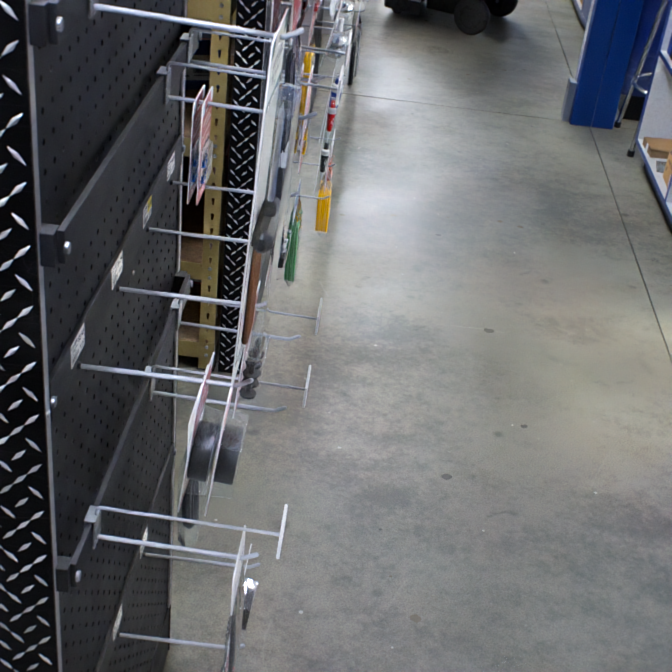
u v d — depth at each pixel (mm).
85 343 1039
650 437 2684
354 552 2227
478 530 2324
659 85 4008
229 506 2305
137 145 1085
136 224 1208
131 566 1460
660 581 2250
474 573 2212
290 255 2611
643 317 3199
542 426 2675
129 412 1327
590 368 2927
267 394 2666
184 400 2608
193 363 2746
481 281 3281
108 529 1292
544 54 5360
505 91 4816
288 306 3035
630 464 2581
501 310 3144
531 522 2365
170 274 1501
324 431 2563
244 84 2334
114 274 1126
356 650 2007
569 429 2676
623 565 2280
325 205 2770
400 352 2893
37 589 1040
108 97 1031
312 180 3779
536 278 3336
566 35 5694
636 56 4524
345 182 3794
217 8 2256
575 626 2117
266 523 2272
